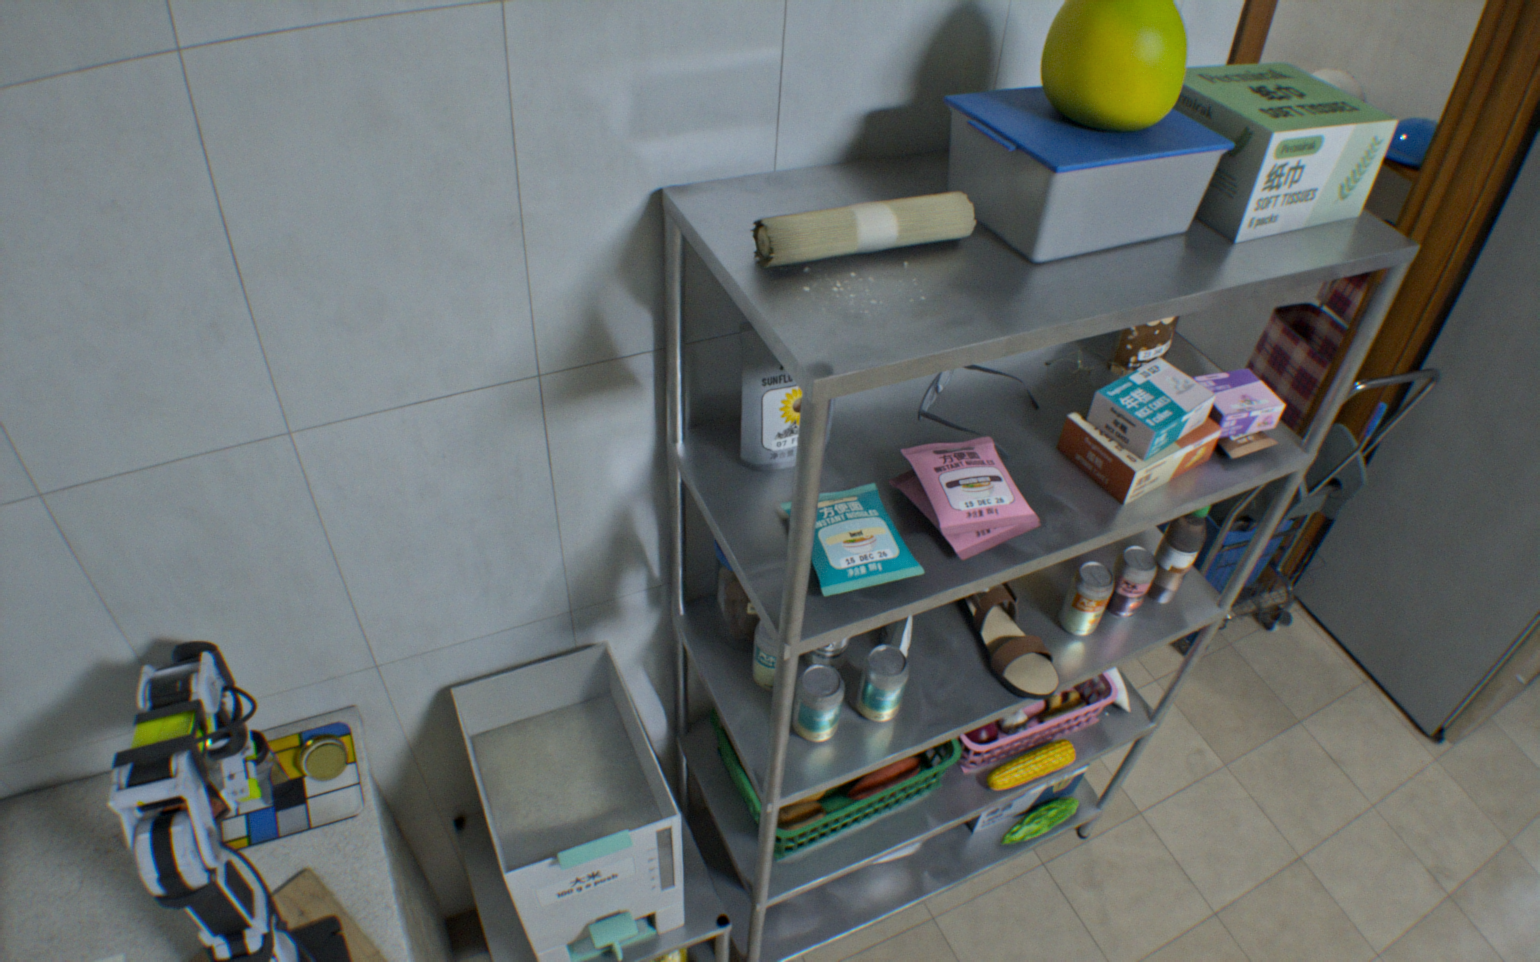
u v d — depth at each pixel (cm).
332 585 120.3
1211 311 349.7
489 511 124.4
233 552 110.0
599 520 134.4
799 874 154.7
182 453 98.7
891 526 113.8
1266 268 100.7
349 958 105.6
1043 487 124.5
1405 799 222.3
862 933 194.7
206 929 89.3
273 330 95.2
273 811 121.0
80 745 117.1
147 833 79.8
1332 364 237.6
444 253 98.9
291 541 113.0
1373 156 107.9
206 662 98.6
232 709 111.7
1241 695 247.1
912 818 163.8
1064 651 149.1
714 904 156.4
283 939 96.3
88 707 113.8
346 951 106.2
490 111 91.3
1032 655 146.1
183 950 104.6
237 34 75.8
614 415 123.5
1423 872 206.2
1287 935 195.1
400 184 91.9
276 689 127.4
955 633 150.8
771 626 105.1
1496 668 212.2
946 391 138.8
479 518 124.4
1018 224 103.0
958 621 152.6
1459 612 219.5
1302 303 287.7
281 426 102.7
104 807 117.5
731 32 97.0
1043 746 172.7
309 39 79.1
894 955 191.2
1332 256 104.9
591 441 124.6
